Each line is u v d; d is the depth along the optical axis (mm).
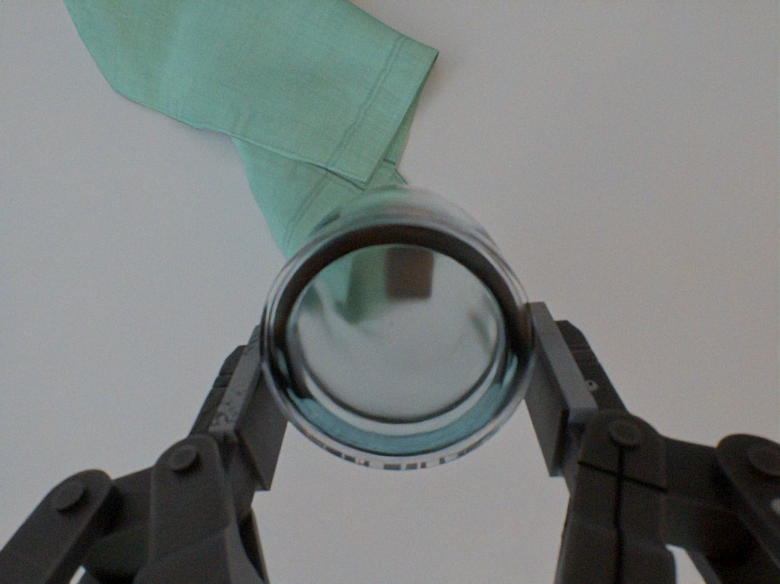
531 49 242
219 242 247
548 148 233
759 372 206
